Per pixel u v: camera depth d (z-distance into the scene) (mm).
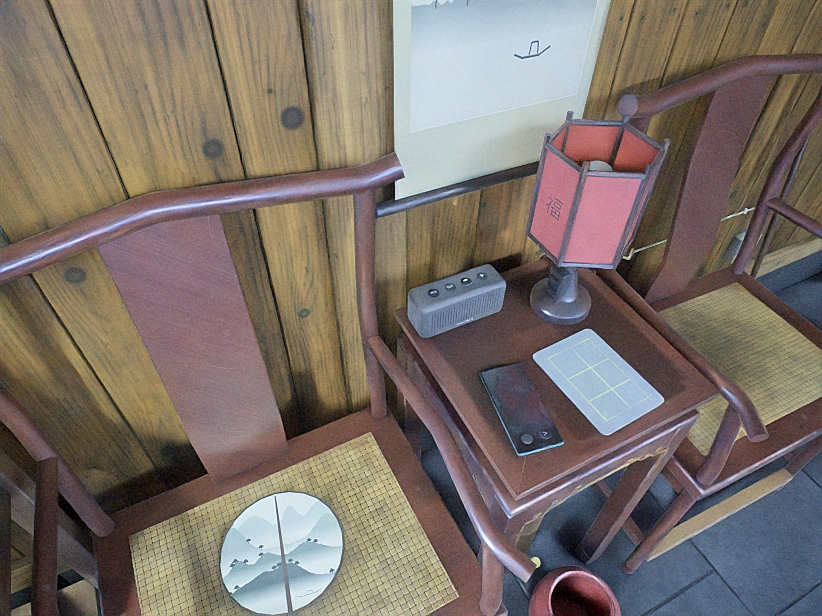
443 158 865
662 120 1123
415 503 1004
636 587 1363
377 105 778
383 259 987
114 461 1046
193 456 1146
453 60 758
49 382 859
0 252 593
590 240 818
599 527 1277
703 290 1415
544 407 846
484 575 797
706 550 1429
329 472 1044
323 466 1052
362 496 1011
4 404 716
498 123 868
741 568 1397
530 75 835
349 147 803
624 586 1364
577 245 826
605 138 856
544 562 1404
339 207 866
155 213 651
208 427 894
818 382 1209
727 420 930
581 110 932
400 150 817
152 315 747
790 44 1152
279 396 1145
